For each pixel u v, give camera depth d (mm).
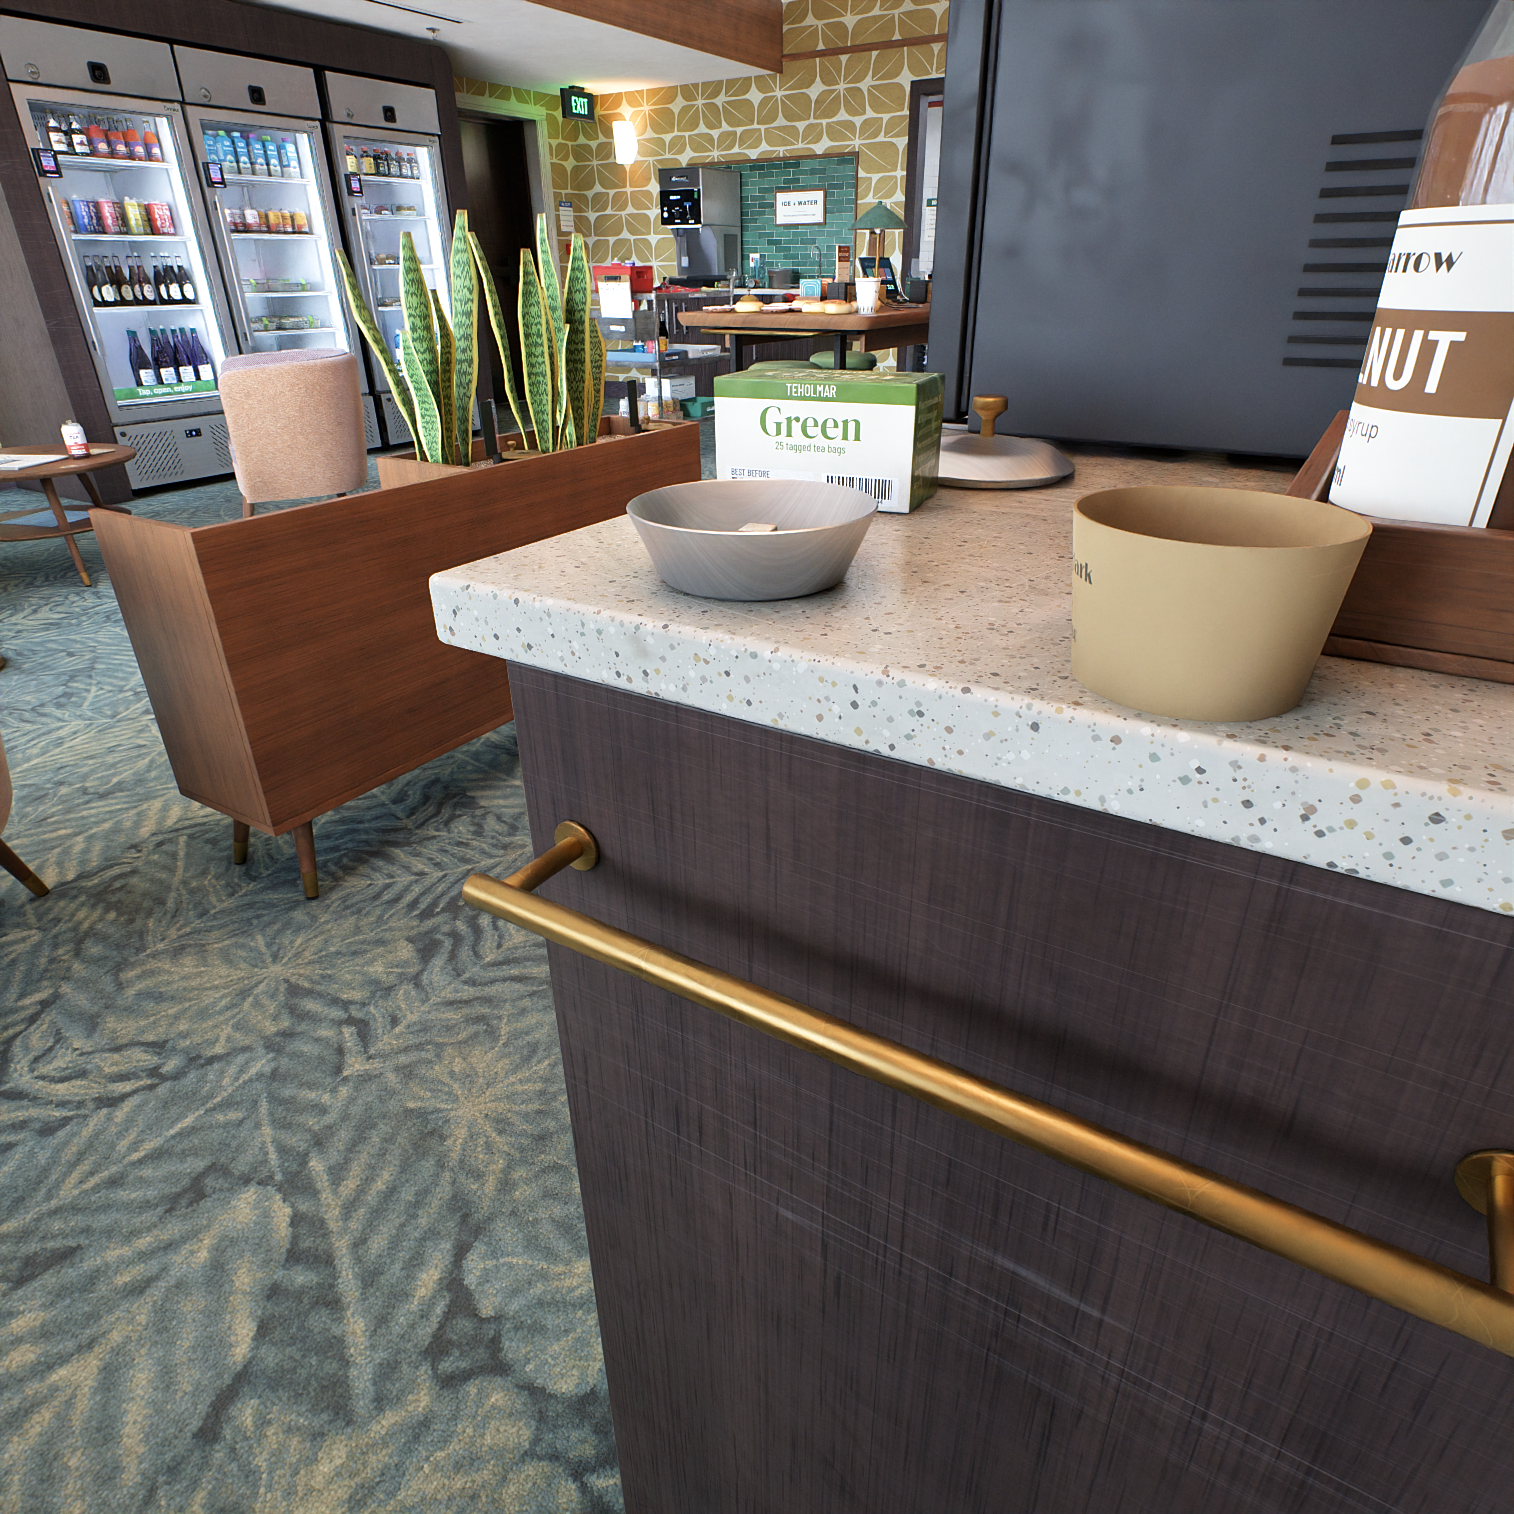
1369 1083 316
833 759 382
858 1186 478
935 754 351
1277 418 662
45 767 2277
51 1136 1301
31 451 3736
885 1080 346
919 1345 503
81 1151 1278
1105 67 636
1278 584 281
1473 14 538
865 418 554
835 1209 495
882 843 385
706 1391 649
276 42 5020
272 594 1552
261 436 3673
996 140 686
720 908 452
